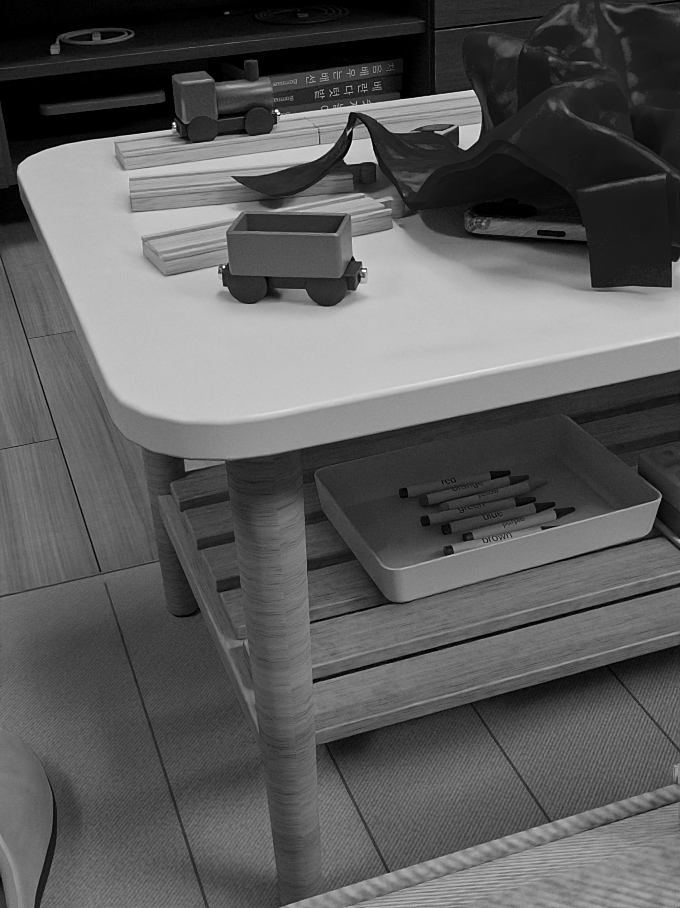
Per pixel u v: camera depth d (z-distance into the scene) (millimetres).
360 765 908
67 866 836
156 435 547
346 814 866
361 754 918
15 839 788
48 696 990
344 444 636
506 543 845
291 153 888
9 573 1154
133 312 643
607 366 587
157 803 883
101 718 965
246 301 645
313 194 800
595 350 581
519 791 878
